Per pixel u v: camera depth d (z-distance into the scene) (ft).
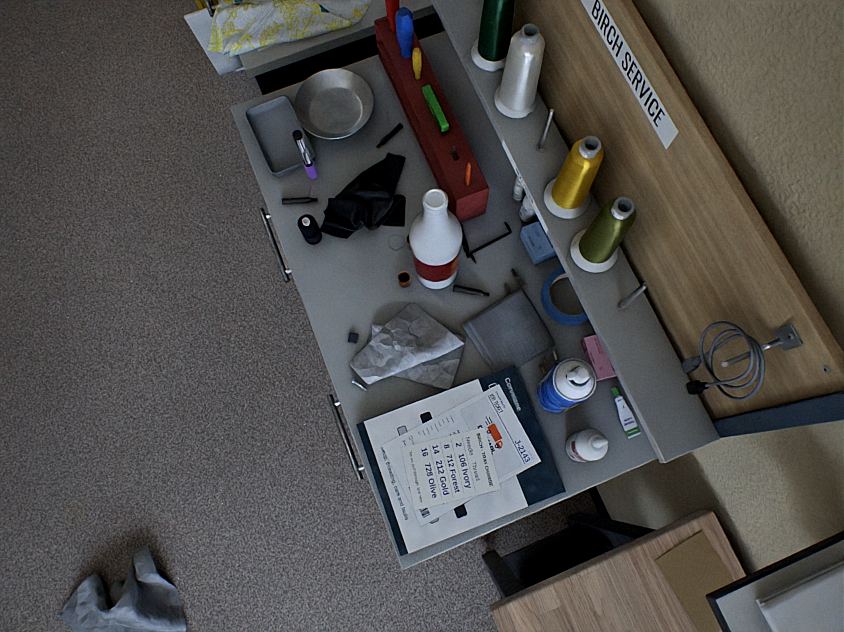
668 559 3.117
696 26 2.033
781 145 1.874
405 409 3.266
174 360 6.424
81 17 7.554
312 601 5.808
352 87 3.795
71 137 7.121
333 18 4.095
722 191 2.021
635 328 2.764
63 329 6.522
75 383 6.370
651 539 3.150
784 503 2.652
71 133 7.134
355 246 3.580
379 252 3.569
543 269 3.533
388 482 3.172
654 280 2.727
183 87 7.282
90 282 6.656
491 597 5.803
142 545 5.951
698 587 3.082
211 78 7.311
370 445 3.220
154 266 6.698
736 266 2.105
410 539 3.102
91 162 7.034
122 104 7.229
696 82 2.142
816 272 1.938
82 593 5.790
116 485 6.100
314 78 3.763
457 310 3.474
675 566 3.109
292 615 5.778
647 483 4.292
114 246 6.763
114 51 7.421
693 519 3.176
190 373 6.387
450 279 3.411
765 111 1.883
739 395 2.410
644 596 3.078
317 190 3.675
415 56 3.306
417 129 3.639
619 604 3.070
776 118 1.851
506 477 3.173
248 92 7.257
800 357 1.965
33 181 6.978
